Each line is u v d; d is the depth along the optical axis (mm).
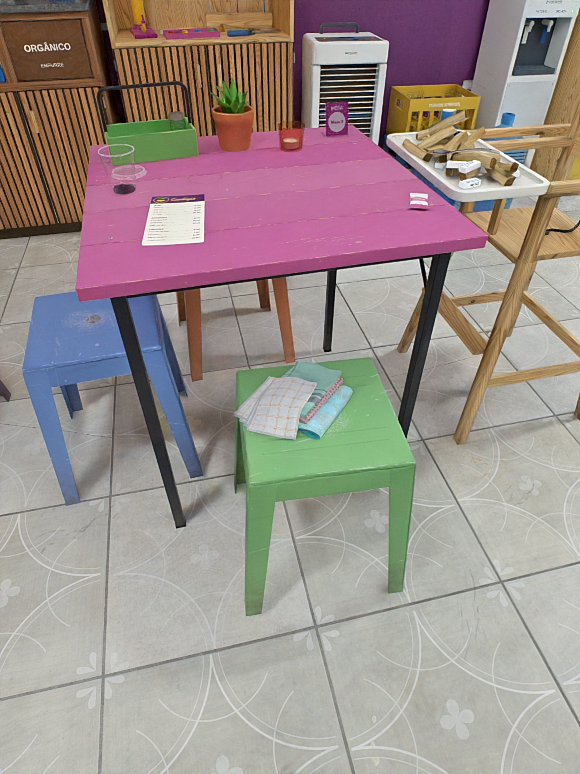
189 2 2359
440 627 1106
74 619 1115
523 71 2556
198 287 841
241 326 1941
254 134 1301
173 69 2189
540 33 2561
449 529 1288
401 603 1146
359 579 1188
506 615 1125
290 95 2358
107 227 894
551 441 1509
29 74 2019
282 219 919
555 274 2242
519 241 1269
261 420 946
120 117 2626
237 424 1130
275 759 927
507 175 1026
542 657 1060
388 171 1104
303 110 2598
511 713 982
